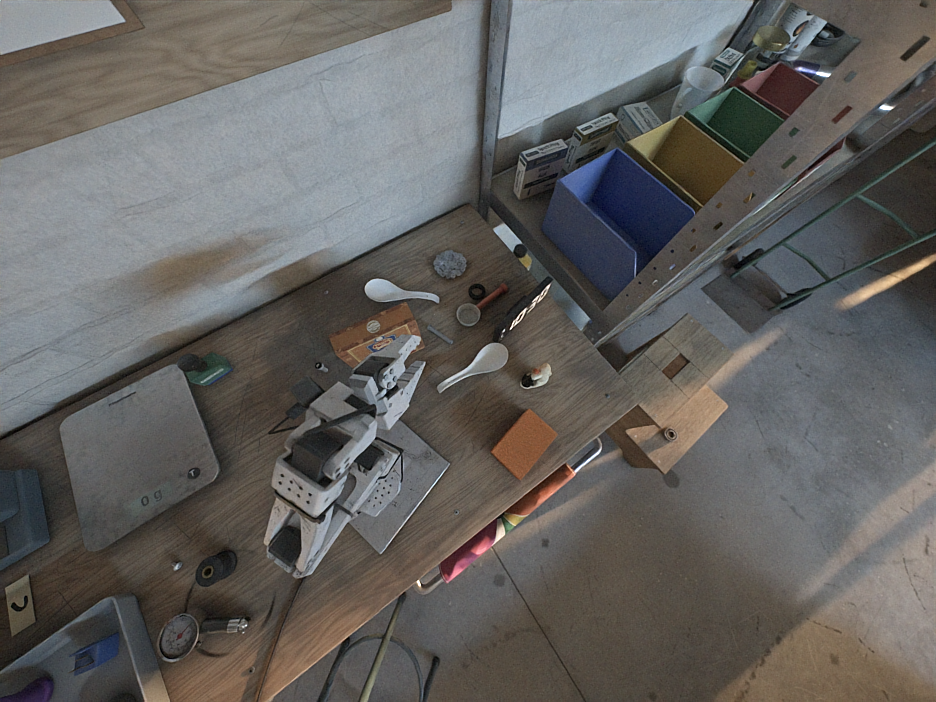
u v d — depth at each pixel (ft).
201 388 1.796
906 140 7.047
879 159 6.793
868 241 5.950
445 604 3.736
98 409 1.668
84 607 1.421
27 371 1.502
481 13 1.401
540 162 1.952
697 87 2.219
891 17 0.607
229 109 1.165
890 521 4.198
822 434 4.595
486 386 1.846
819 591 3.887
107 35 0.814
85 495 1.520
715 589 3.865
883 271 5.703
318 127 1.387
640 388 3.287
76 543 1.509
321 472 0.802
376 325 1.511
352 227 1.947
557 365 1.906
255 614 1.429
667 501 4.211
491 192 2.222
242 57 1.035
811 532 4.123
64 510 1.557
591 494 4.217
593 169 1.847
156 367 1.833
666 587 3.859
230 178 1.347
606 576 3.883
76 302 1.386
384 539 1.525
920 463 4.483
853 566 3.995
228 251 1.605
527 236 2.134
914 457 4.512
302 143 1.401
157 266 1.462
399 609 3.441
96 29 0.798
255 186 1.431
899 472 4.430
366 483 1.183
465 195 2.323
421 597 3.754
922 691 3.565
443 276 2.093
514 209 2.155
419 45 1.360
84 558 1.488
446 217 2.300
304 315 1.981
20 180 1.008
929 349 5.151
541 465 1.695
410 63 1.396
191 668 1.355
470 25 1.414
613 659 3.593
